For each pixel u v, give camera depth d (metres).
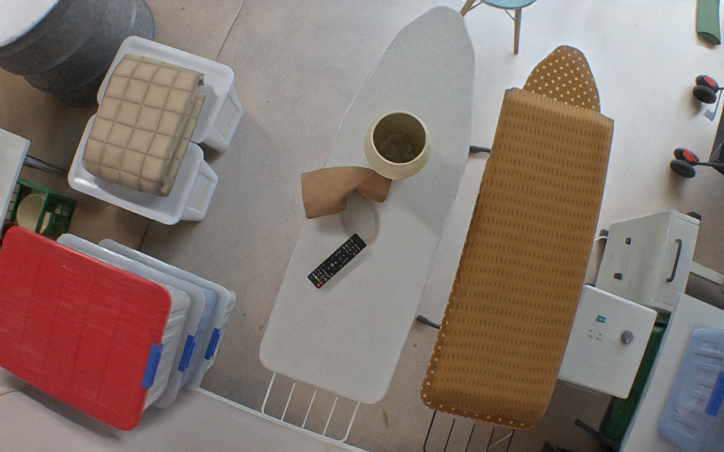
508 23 2.500
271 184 2.462
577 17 2.499
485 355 1.560
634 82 2.471
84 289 1.456
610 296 1.712
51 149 2.496
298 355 1.572
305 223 1.598
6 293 1.459
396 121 1.539
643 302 1.844
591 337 1.703
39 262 1.462
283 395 2.396
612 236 2.327
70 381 1.437
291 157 2.469
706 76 2.300
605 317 1.707
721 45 2.482
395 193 1.600
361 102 1.620
